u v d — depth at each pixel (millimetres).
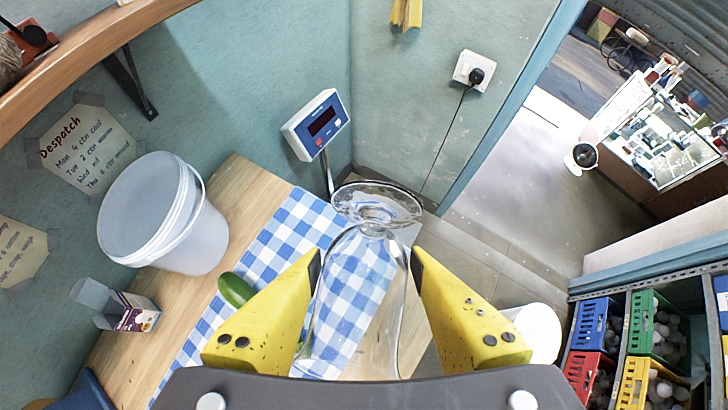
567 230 1360
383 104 892
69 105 168
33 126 137
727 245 334
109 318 265
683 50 841
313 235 447
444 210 1273
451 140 859
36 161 154
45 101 75
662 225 699
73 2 114
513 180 1512
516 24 400
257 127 578
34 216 169
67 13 115
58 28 115
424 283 110
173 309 367
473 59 517
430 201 1278
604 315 798
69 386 256
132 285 377
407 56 656
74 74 85
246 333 59
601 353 710
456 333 66
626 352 586
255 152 625
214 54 343
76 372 272
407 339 374
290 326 81
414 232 1227
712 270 366
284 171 815
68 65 78
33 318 185
